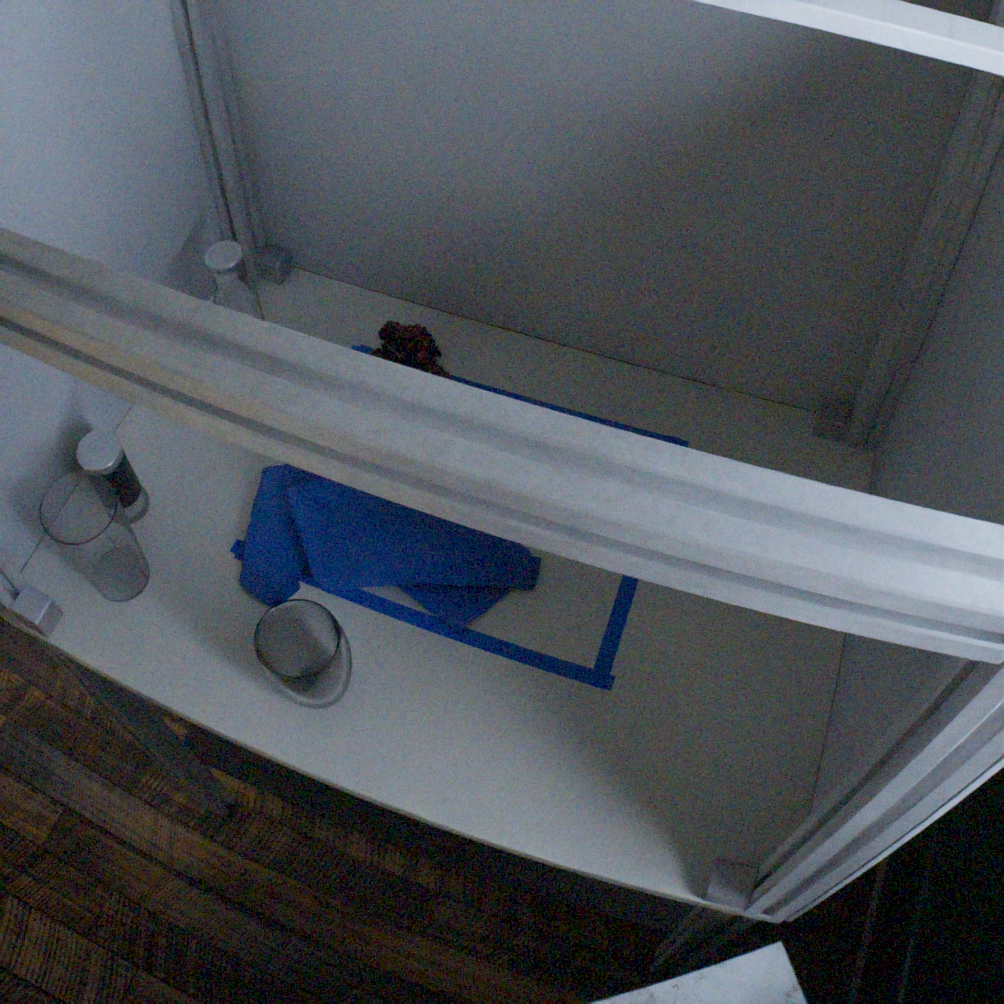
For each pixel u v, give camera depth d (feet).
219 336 1.289
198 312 1.310
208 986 3.967
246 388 1.226
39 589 2.962
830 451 3.792
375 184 3.780
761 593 1.173
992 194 2.751
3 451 2.844
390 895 4.501
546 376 3.952
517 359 4.002
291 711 2.818
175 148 3.563
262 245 4.176
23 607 2.788
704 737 2.909
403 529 3.254
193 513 3.305
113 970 3.946
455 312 4.140
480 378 3.913
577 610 3.215
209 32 3.387
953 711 1.286
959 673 1.351
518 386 3.902
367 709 2.864
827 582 1.116
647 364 4.016
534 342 4.077
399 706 2.888
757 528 1.148
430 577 3.154
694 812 2.716
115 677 2.786
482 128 3.452
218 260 3.387
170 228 3.652
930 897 3.897
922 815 1.587
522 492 1.162
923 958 3.604
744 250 3.486
